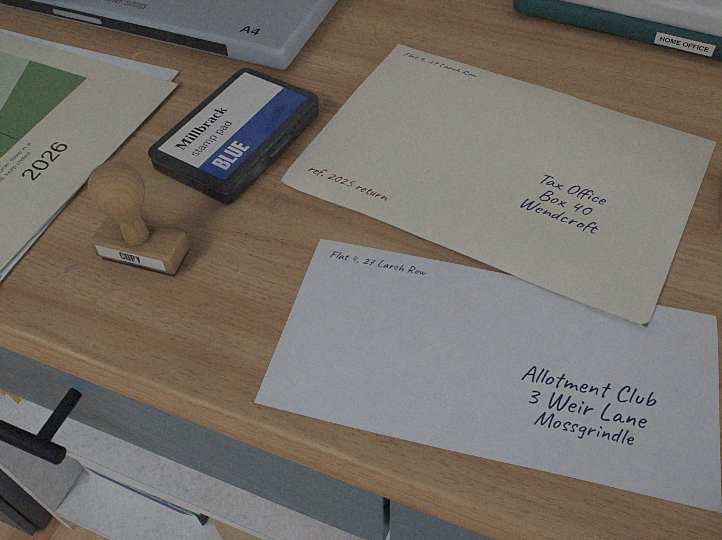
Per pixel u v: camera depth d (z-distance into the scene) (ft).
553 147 1.482
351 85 1.643
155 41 1.770
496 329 1.228
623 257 1.301
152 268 1.309
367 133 1.523
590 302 1.246
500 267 1.301
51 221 1.408
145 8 1.731
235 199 1.425
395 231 1.373
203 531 3.554
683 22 1.607
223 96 1.549
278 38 1.639
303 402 1.155
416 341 1.218
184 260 1.345
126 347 1.232
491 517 1.048
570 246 1.320
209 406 1.163
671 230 1.340
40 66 1.702
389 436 1.120
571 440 1.102
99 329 1.256
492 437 1.109
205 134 1.477
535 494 1.057
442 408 1.141
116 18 1.731
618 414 1.126
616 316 1.237
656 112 1.558
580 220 1.358
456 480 1.074
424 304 1.264
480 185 1.421
